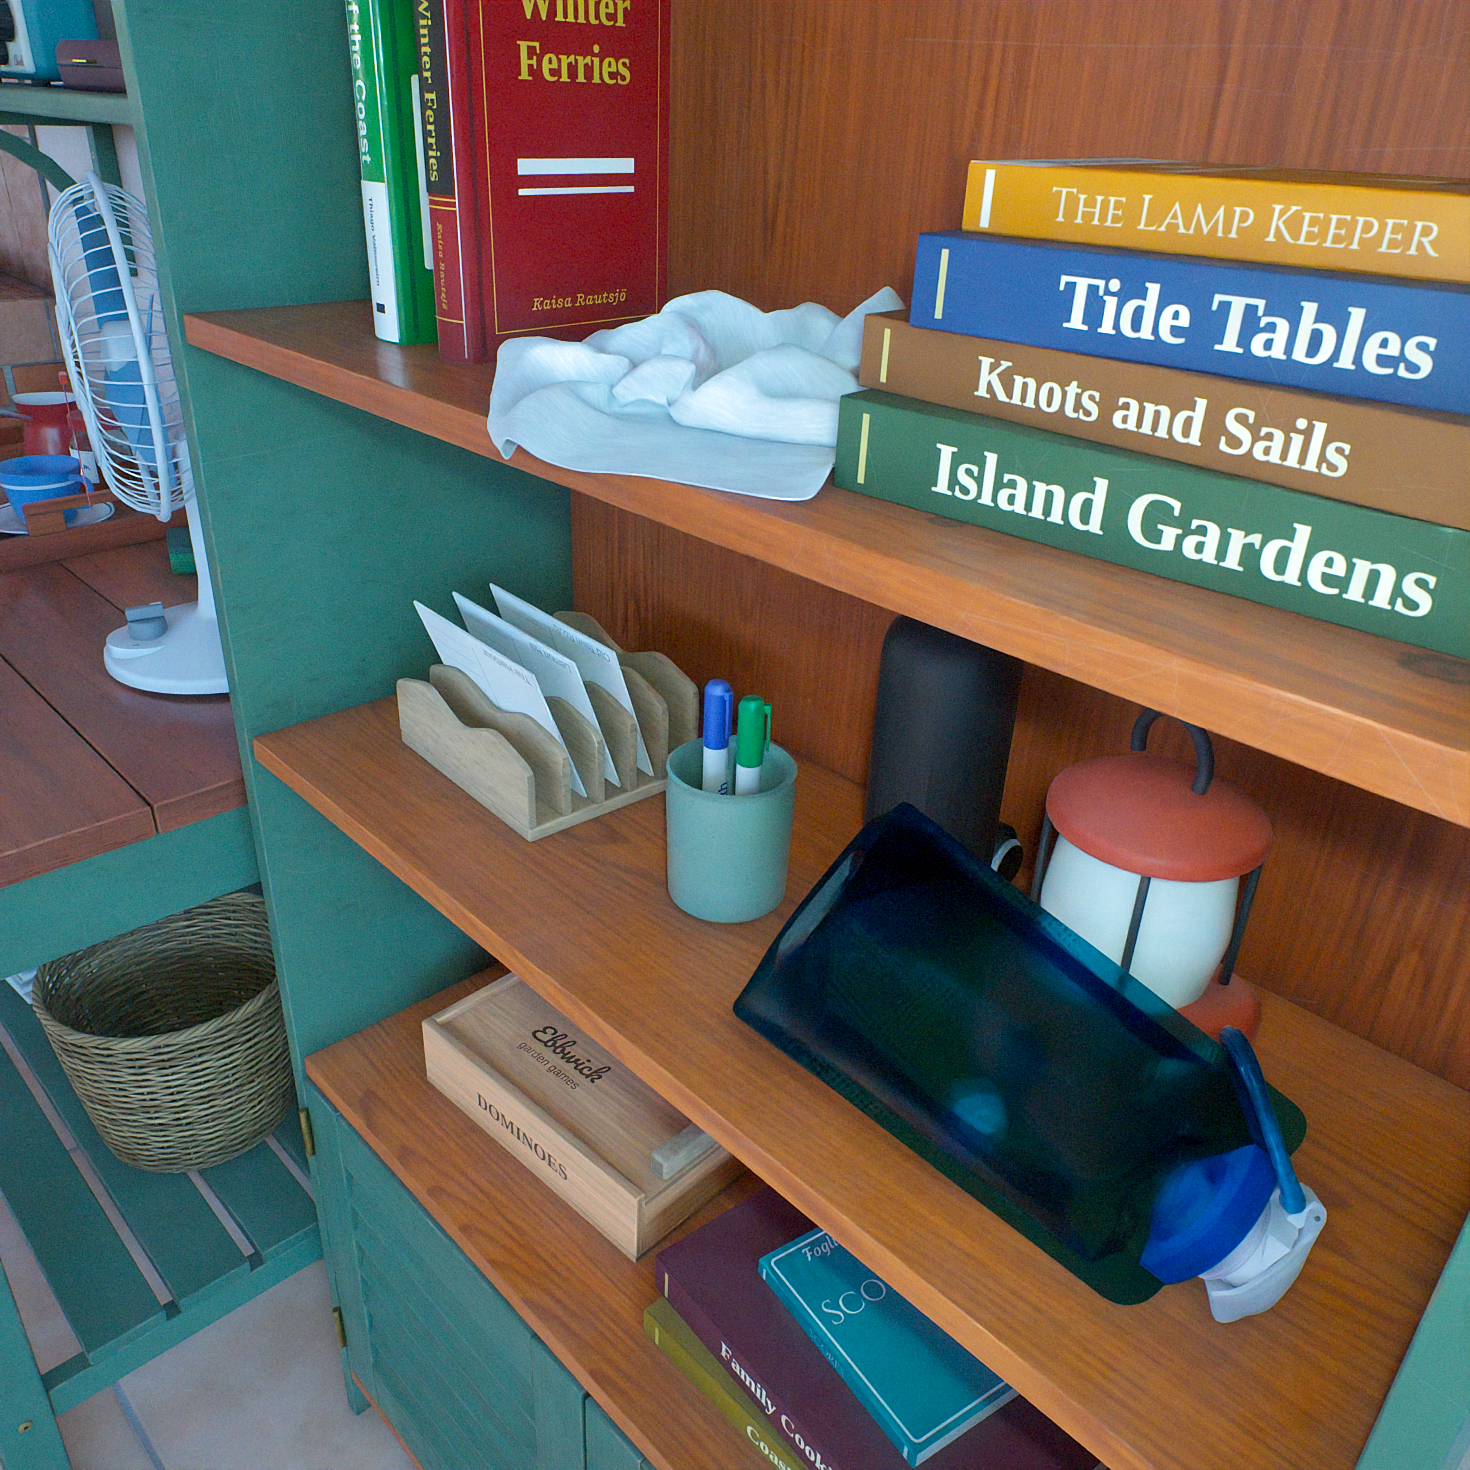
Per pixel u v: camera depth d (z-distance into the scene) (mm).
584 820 790
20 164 1707
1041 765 732
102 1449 1195
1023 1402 713
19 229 1792
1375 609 344
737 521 439
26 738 966
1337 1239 518
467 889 720
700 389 502
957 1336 487
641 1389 767
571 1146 860
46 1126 1294
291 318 740
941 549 400
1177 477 370
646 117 663
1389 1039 624
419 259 664
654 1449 734
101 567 1305
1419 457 325
